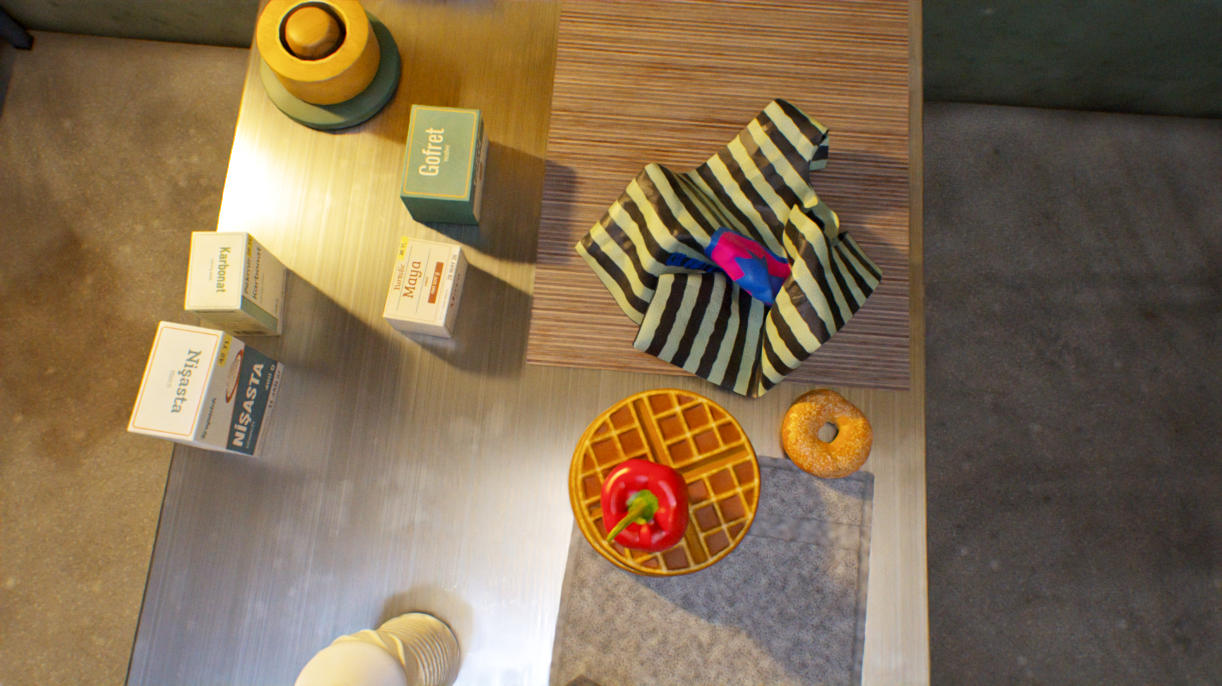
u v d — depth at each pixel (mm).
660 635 789
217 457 825
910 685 787
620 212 840
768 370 804
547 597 800
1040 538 1704
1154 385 1780
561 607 794
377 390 843
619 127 912
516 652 788
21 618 1640
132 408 1736
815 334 756
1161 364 1791
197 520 811
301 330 856
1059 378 1780
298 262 873
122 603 1648
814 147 861
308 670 575
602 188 895
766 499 819
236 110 1893
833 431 840
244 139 903
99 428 1725
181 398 698
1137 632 1665
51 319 1776
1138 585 1686
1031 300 1819
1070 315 1813
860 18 947
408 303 812
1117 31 1643
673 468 737
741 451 796
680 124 914
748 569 804
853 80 929
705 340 827
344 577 801
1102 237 1855
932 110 1920
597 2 947
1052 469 1736
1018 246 1847
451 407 840
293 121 909
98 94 1896
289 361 848
